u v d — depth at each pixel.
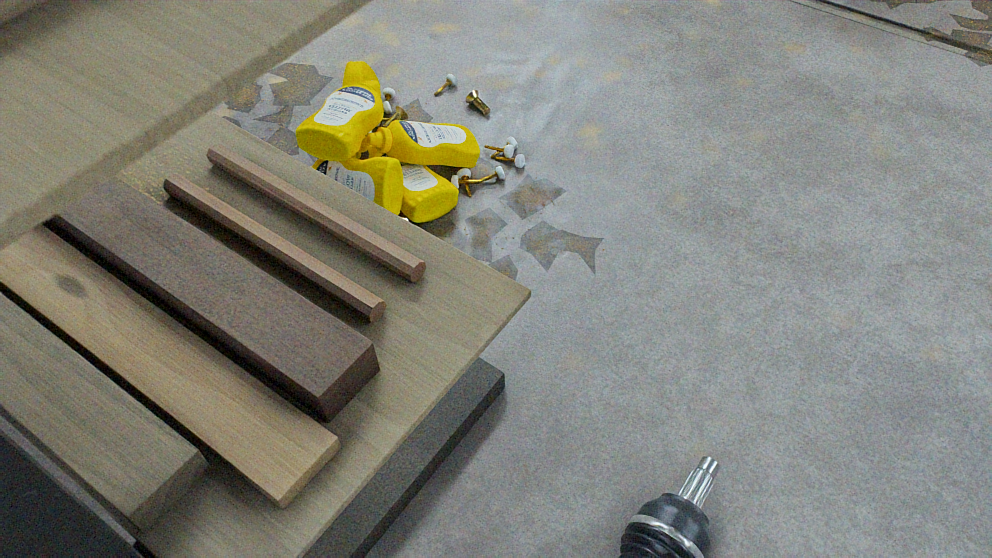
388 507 0.929
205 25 0.356
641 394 1.064
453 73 1.521
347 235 0.788
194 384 0.680
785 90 1.465
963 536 0.937
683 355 1.102
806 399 1.054
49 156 0.302
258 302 0.702
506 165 1.355
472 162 1.318
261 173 0.841
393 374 0.704
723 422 1.035
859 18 1.603
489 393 1.030
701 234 1.244
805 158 1.349
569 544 0.937
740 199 1.291
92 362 0.720
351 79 1.344
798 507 0.961
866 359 1.092
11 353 0.686
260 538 0.613
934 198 1.282
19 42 0.349
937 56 1.517
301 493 0.635
